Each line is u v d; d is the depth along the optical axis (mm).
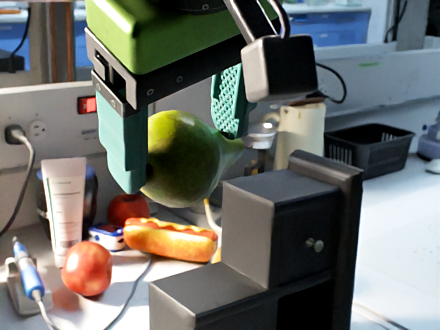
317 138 1304
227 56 350
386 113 1672
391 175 1473
